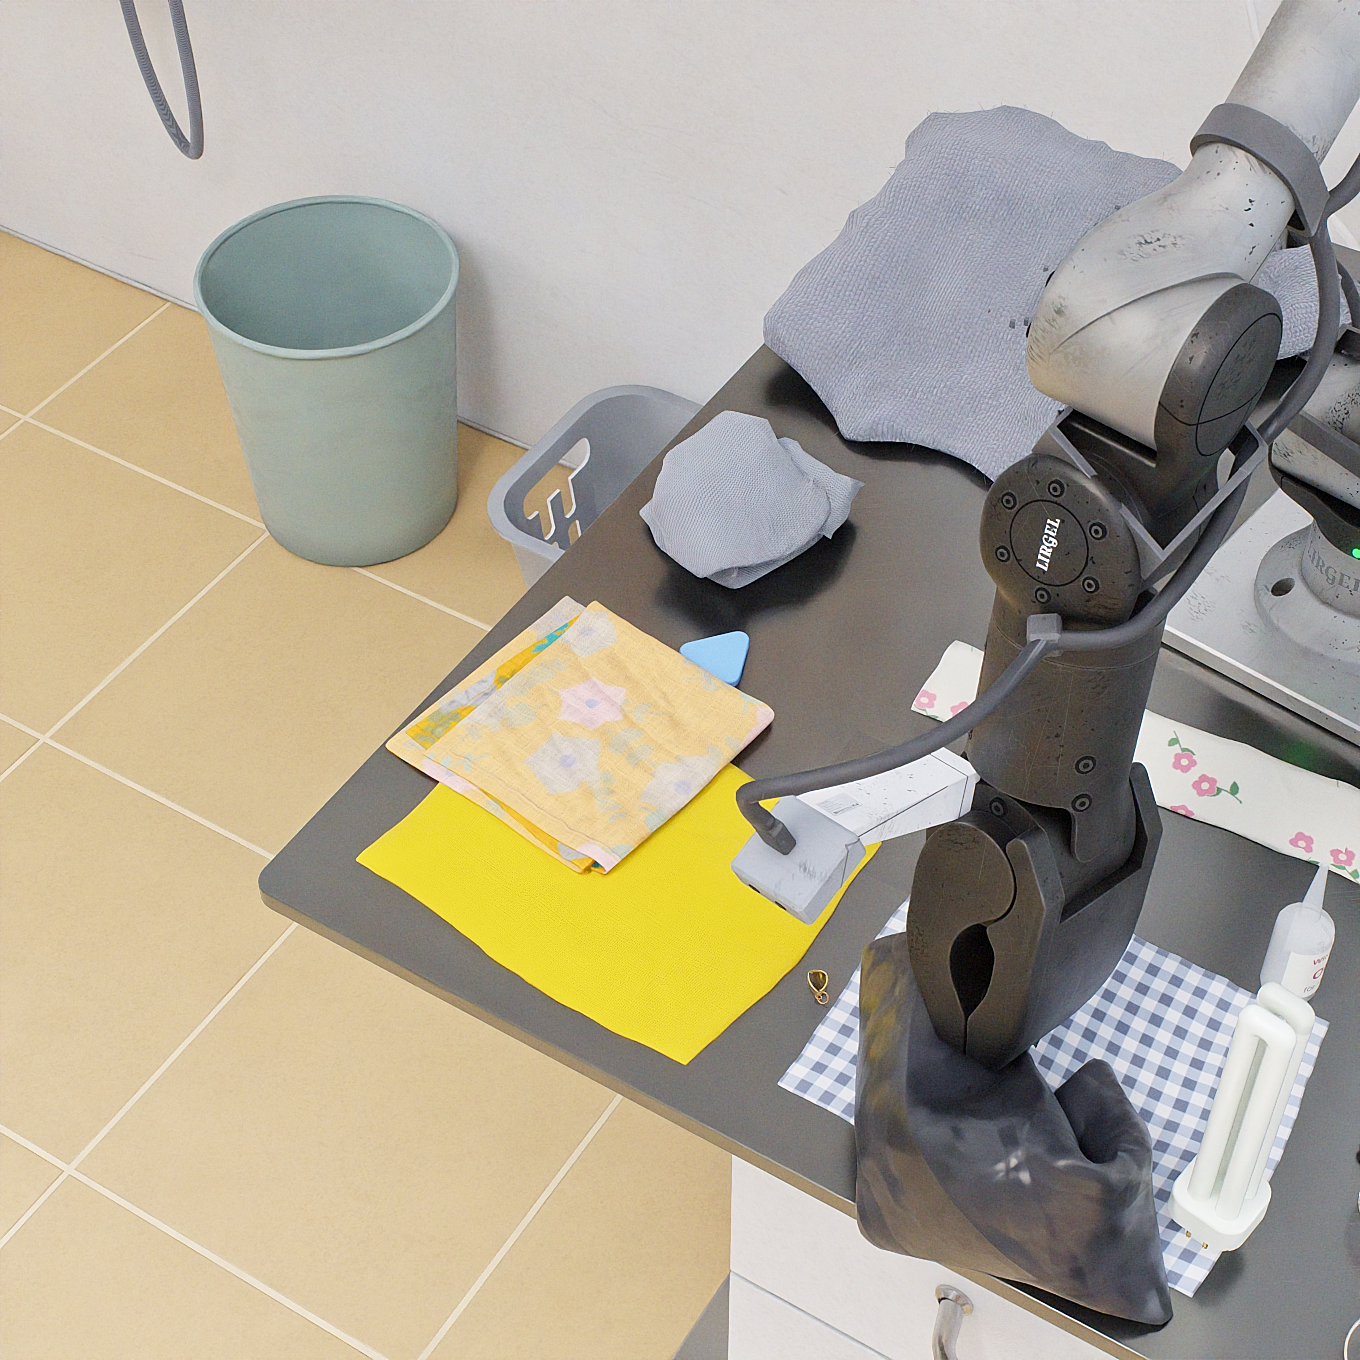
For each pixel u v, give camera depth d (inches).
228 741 84.25
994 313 52.66
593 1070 40.83
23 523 92.31
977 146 54.28
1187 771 45.26
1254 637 47.22
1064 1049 40.94
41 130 99.56
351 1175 71.81
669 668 46.98
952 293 53.01
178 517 92.53
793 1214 46.65
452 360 86.75
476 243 89.04
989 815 35.89
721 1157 72.17
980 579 49.15
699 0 75.61
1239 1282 37.82
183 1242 70.27
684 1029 41.25
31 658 87.19
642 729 45.91
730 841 44.16
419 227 87.49
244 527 92.11
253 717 85.06
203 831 81.32
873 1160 37.87
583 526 88.77
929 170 54.22
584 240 85.70
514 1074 74.33
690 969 42.12
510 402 94.06
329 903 43.27
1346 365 44.70
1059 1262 36.33
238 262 87.57
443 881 43.53
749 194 79.82
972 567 49.41
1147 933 42.71
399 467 86.99
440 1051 74.95
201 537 91.72
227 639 87.81
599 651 47.46
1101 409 31.85
